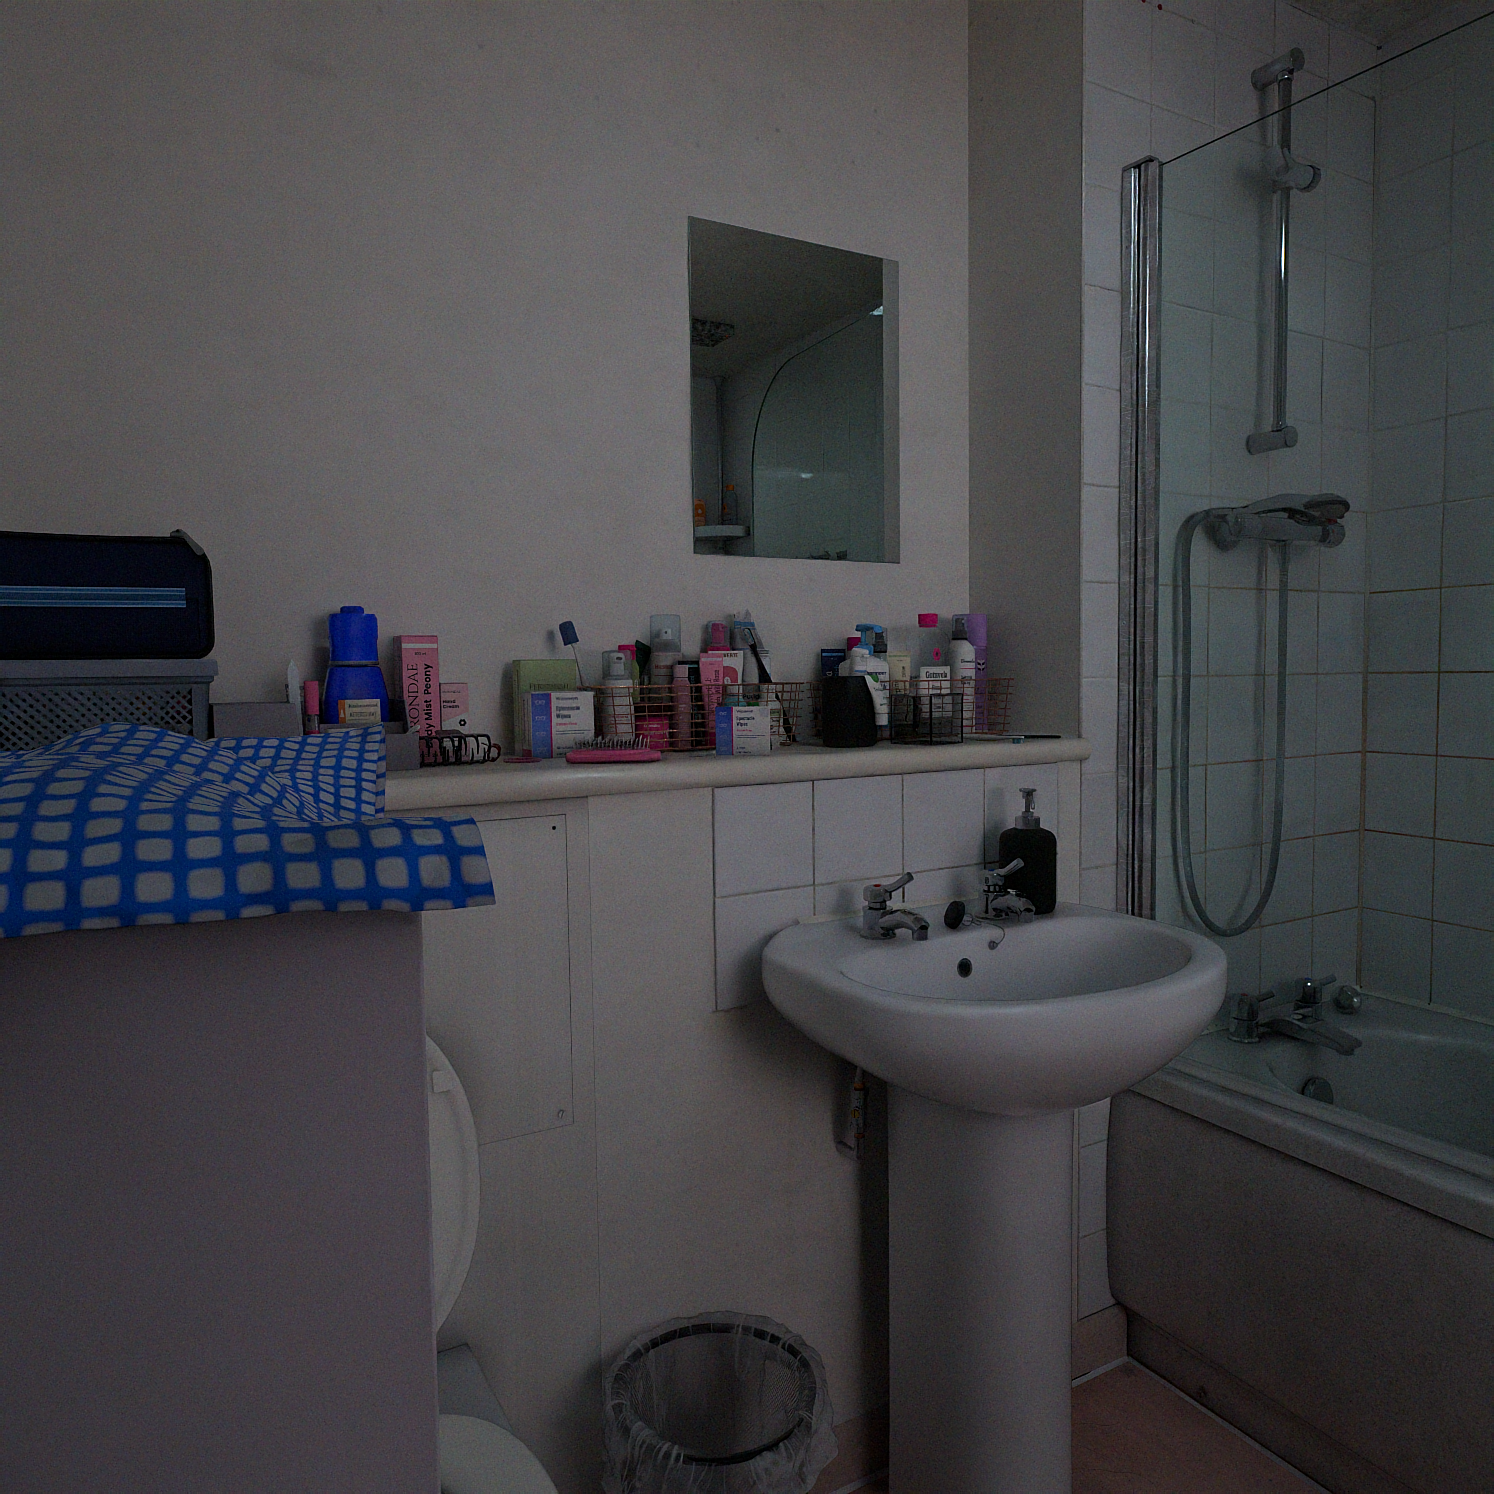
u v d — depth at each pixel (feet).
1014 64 5.862
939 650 5.773
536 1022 4.261
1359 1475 4.871
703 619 5.509
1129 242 5.597
